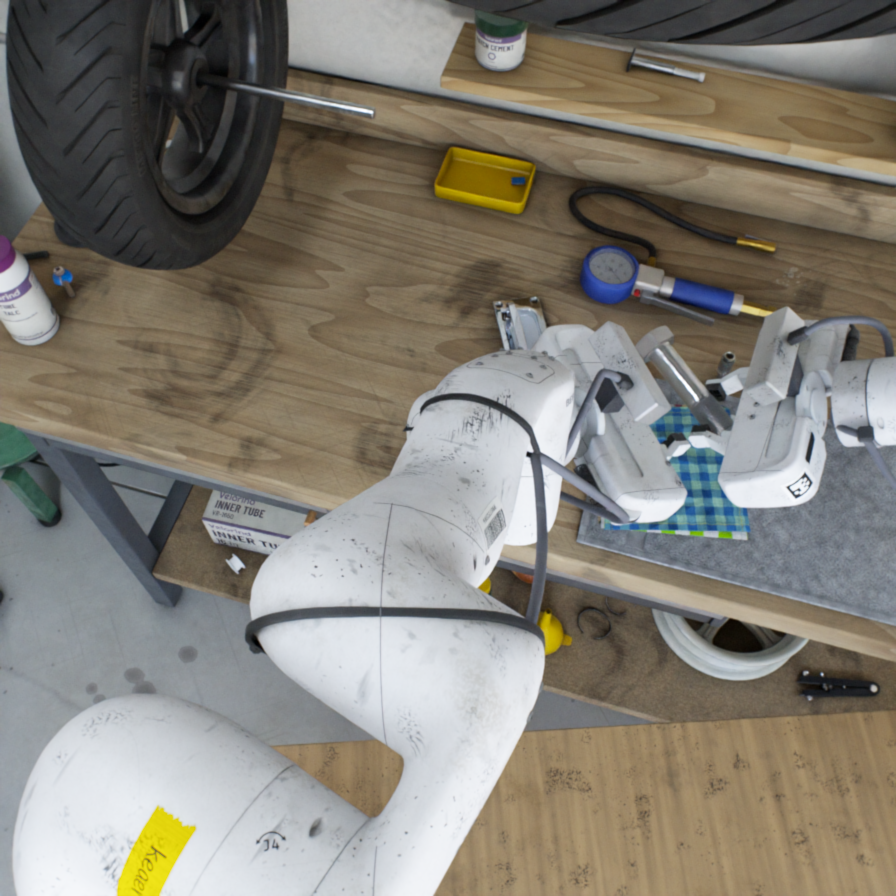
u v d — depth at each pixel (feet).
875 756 3.135
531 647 1.344
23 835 1.238
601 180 4.223
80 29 2.485
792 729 3.181
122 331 3.800
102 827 1.193
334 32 4.052
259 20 3.387
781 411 2.662
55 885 1.242
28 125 2.634
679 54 3.666
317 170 4.289
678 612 3.633
